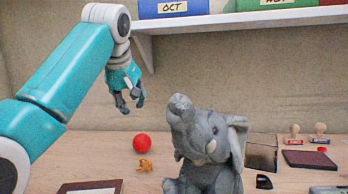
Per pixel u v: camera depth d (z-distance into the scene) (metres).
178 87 0.790
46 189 0.515
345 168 0.535
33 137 0.238
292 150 0.614
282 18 0.453
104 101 0.853
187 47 0.751
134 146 0.653
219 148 0.332
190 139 0.298
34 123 0.238
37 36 0.835
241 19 0.466
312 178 0.503
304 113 0.739
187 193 0.389
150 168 0.559
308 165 0.538
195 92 0.784
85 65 0.299
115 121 0.866
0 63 0.867
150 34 0.711
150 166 0.553
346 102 0.709
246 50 0.722
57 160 0.653
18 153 0.214
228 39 0.723
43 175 0.576
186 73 0.773
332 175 0.510
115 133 0.843
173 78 0.786
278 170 0.542
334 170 0.525
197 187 0.394
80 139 0.803
